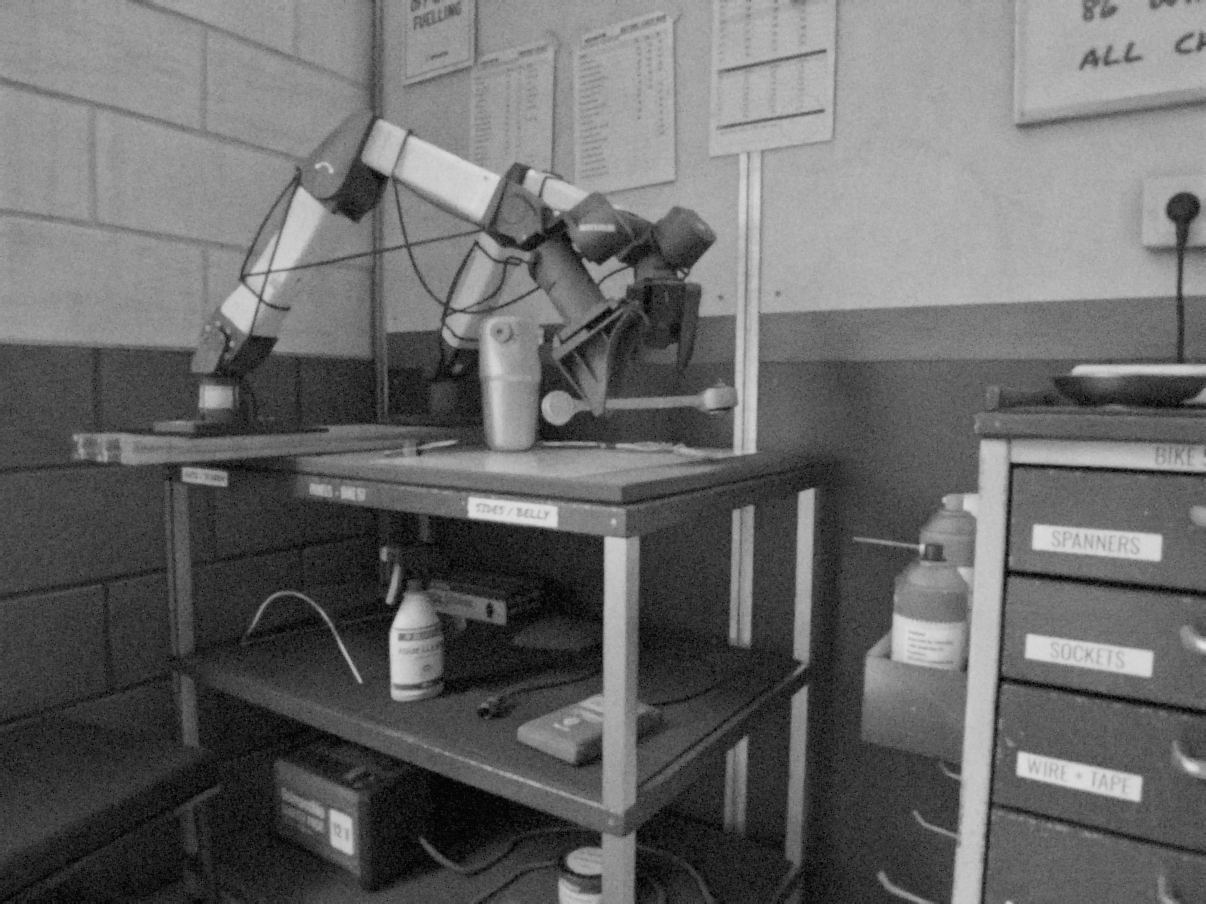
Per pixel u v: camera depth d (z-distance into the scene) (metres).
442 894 1.176
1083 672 0.606
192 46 1.434
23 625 1.258
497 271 1.313
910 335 1.190
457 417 1.415
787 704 1.334
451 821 1.342
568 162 1.507
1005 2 1.088
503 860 1.268
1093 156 1.044
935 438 1.180
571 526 0.804
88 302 1.317
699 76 1.349
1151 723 0.583
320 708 1.048
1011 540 0.630
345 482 0.990
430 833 1.265
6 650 1.238
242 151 1.532
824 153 1.242
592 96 1.463
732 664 1.226
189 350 1.472
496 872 1.235
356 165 1.002
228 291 1.527
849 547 1.261
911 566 0.754
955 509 0.829
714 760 0.963
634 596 0.789
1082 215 1.056
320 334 1.707
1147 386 0.716
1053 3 1.041
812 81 1.241
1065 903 0.621
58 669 1.305
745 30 1.295
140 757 1.119
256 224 1.567
